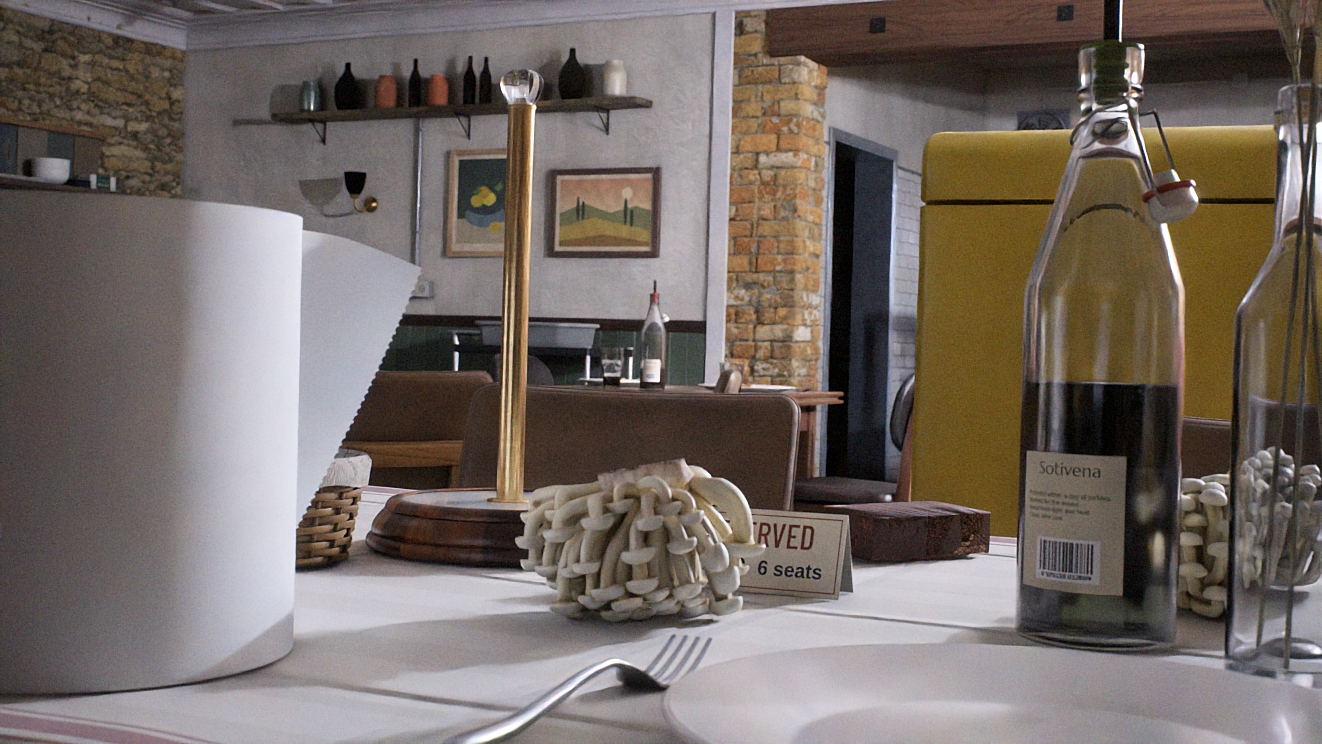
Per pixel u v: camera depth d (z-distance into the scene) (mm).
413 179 8890
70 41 8851
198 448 693
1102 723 638
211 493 699
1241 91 10762
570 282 8432
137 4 8972
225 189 9492
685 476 873
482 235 8667
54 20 8770
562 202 8448
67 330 664
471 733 591
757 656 675
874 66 9504
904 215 10024
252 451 719
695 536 883
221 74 9520
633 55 8288
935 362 2967
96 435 668
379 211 8990
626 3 8278
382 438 2875
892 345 9836
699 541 854
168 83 9521
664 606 861
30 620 661
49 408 662
